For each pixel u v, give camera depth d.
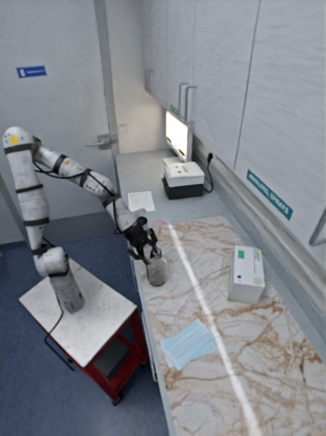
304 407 0.570
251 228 1.125
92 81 1.554
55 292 0.894
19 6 1.198
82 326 0.859
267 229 1.026
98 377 0.869
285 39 0.335
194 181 1.359
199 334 0.752
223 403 0.586
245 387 0.617
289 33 0.325
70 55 1.414
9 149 0.644
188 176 1.330
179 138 1.594
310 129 0.329
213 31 0.551
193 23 0.656
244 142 0.524
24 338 1.534
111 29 1.396
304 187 0.364
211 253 1.065
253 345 0.720
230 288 0.846
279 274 0.941
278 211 0.444
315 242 0.326
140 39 1.477
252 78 0.443
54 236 2.286
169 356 0.692
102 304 0.943
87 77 1.529
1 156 1.677
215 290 0.905
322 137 0.310
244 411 0.568
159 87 1.226
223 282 0.935
